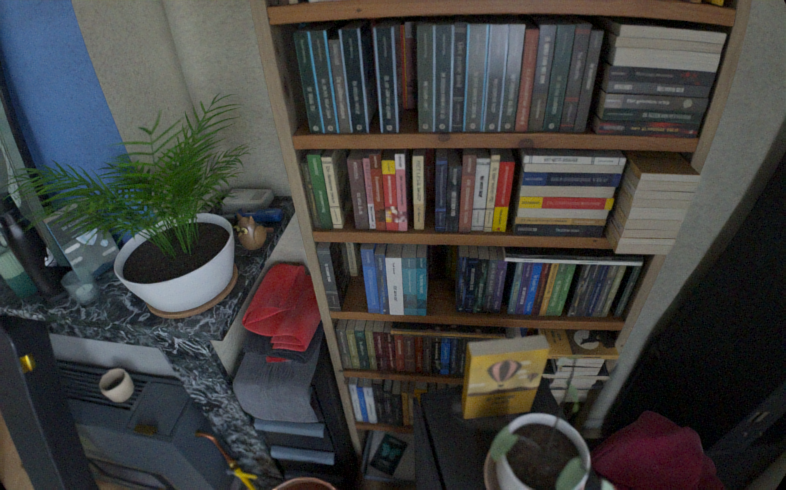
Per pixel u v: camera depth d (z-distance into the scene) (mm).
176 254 770
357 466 1590
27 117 747
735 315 924
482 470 567
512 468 489
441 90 653
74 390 1205
